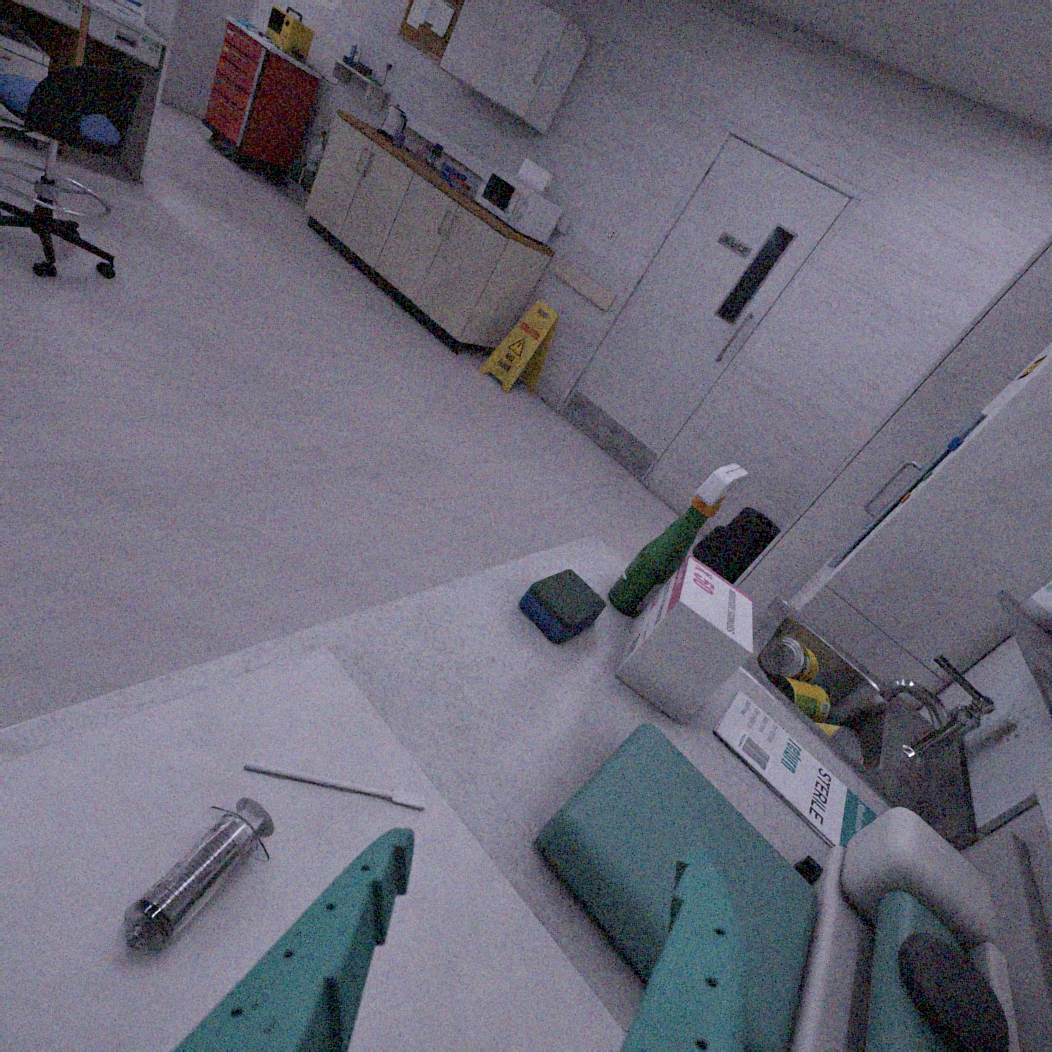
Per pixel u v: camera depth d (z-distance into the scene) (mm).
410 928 364
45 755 337
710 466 3966
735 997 88
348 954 96
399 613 576
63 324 2235
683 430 4037
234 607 1633
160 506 1779
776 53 3477
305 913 103
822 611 1367
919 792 886
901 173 3224
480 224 4048
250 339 2911
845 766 779
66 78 2099
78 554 1514
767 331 3678
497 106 4514
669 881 426
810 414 3602
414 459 2812
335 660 493
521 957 384
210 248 3561
